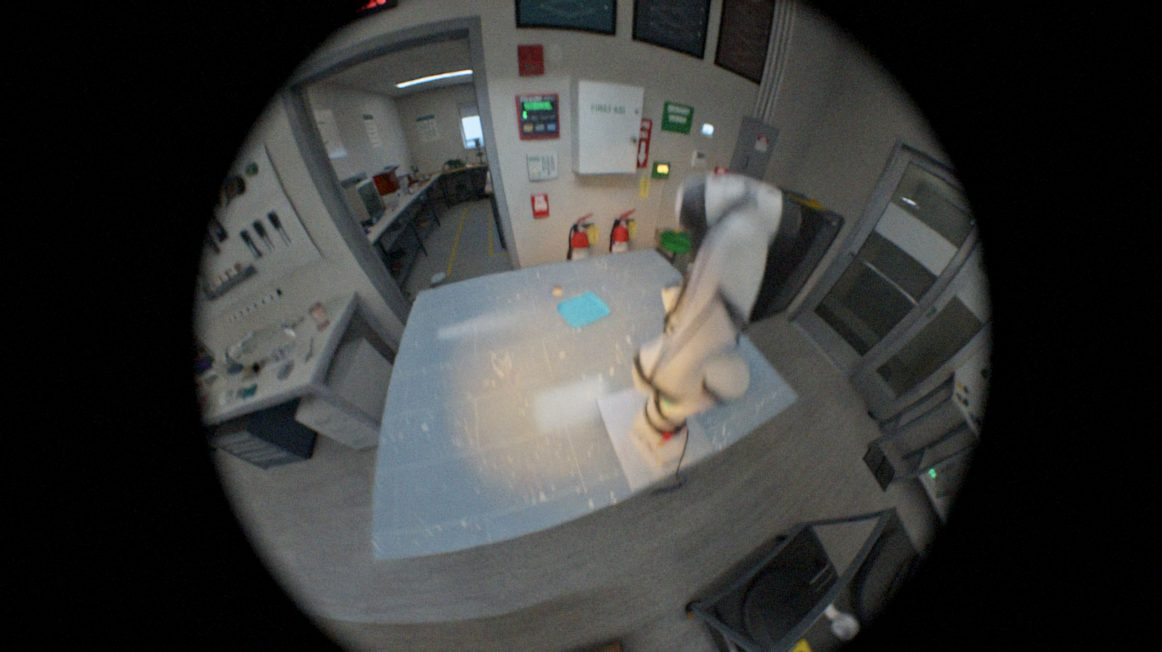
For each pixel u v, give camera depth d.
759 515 1.108
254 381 0.627
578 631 0.742
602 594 0.878
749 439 1.457
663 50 0.790
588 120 0.908
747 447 1.418
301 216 0.711
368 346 1.269
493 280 1.249
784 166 1.587
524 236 1.392
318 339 0.855
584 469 0.619
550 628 0.745
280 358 0.727
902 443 1.187
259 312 0.828
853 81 0.781
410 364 0.839
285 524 0.732
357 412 0.962
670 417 0.507
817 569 0.693
